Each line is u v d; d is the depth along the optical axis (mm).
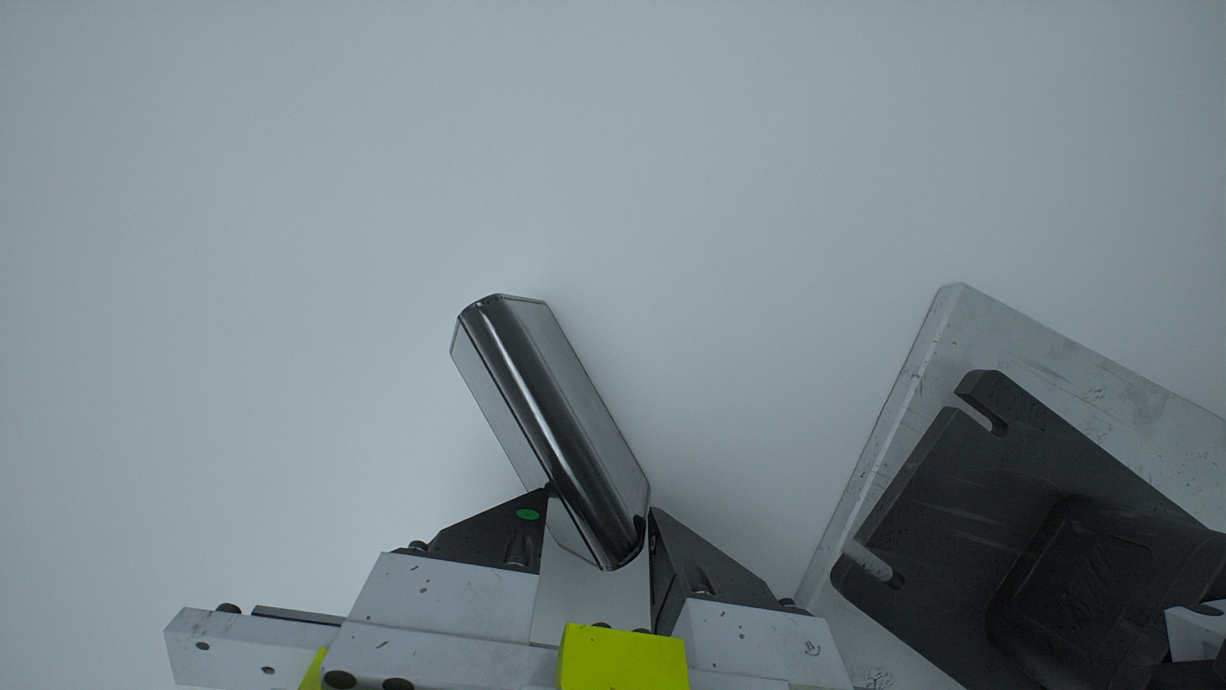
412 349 248
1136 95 272
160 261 244
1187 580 173
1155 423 247
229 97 249
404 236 250
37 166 243
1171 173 271
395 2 255
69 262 242
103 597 236
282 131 249
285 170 248
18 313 240
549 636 245
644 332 254
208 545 239
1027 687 229
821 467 255
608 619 247
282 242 247
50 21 246
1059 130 269
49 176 243
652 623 169
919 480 230
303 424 244
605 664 108
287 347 245
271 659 117
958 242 264
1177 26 275
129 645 236
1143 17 274
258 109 249
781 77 263
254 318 245
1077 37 272
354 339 247
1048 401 245
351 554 242
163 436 240
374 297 248
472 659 112
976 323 245
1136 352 266
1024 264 265
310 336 246
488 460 247
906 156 264
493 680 109
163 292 243
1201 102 274
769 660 130
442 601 123
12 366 239
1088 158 269
